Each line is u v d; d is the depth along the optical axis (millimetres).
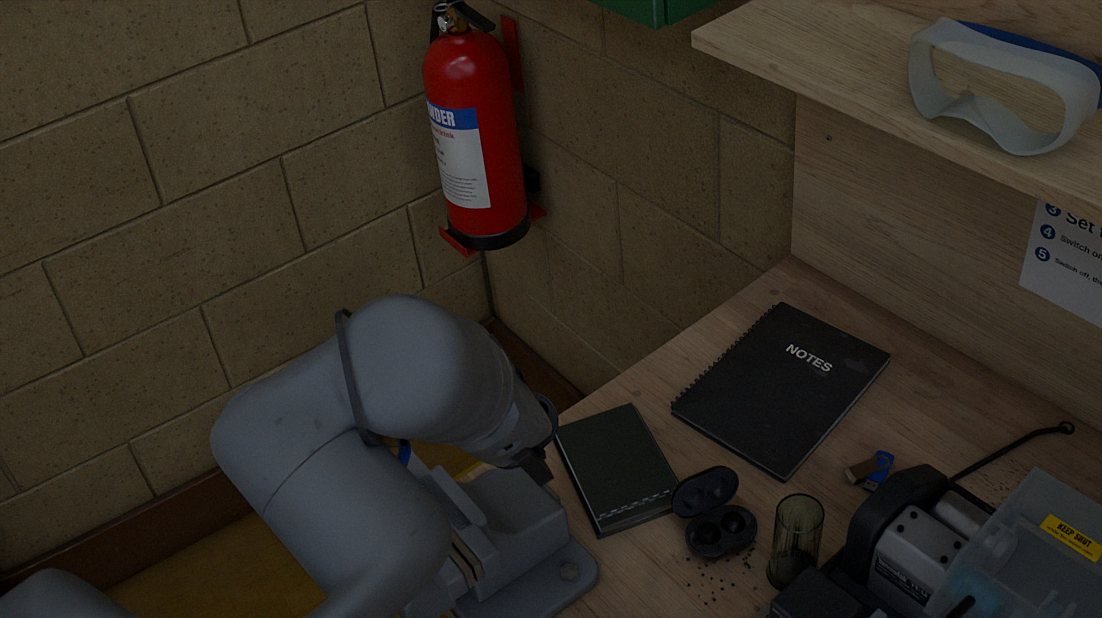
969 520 702
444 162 1619
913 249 1004
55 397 1569
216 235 1675
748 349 1033
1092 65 744
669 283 1485
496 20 1663
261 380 498
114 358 1619
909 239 1004
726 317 1100
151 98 1534
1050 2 777
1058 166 664
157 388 1687
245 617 1646
